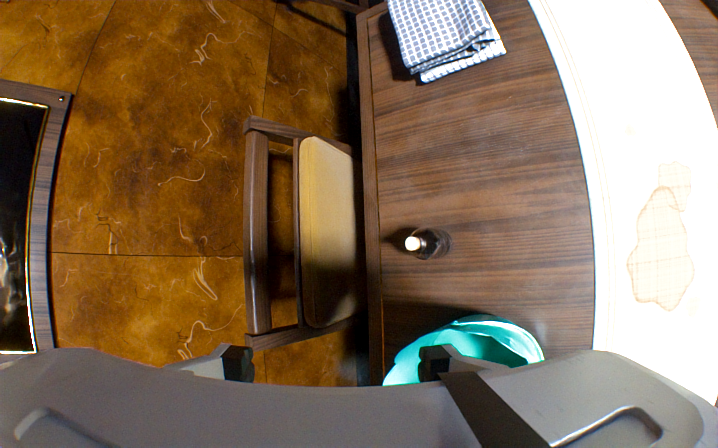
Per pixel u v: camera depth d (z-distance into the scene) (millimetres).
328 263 515
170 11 603
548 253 307
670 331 191
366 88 488
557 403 50
